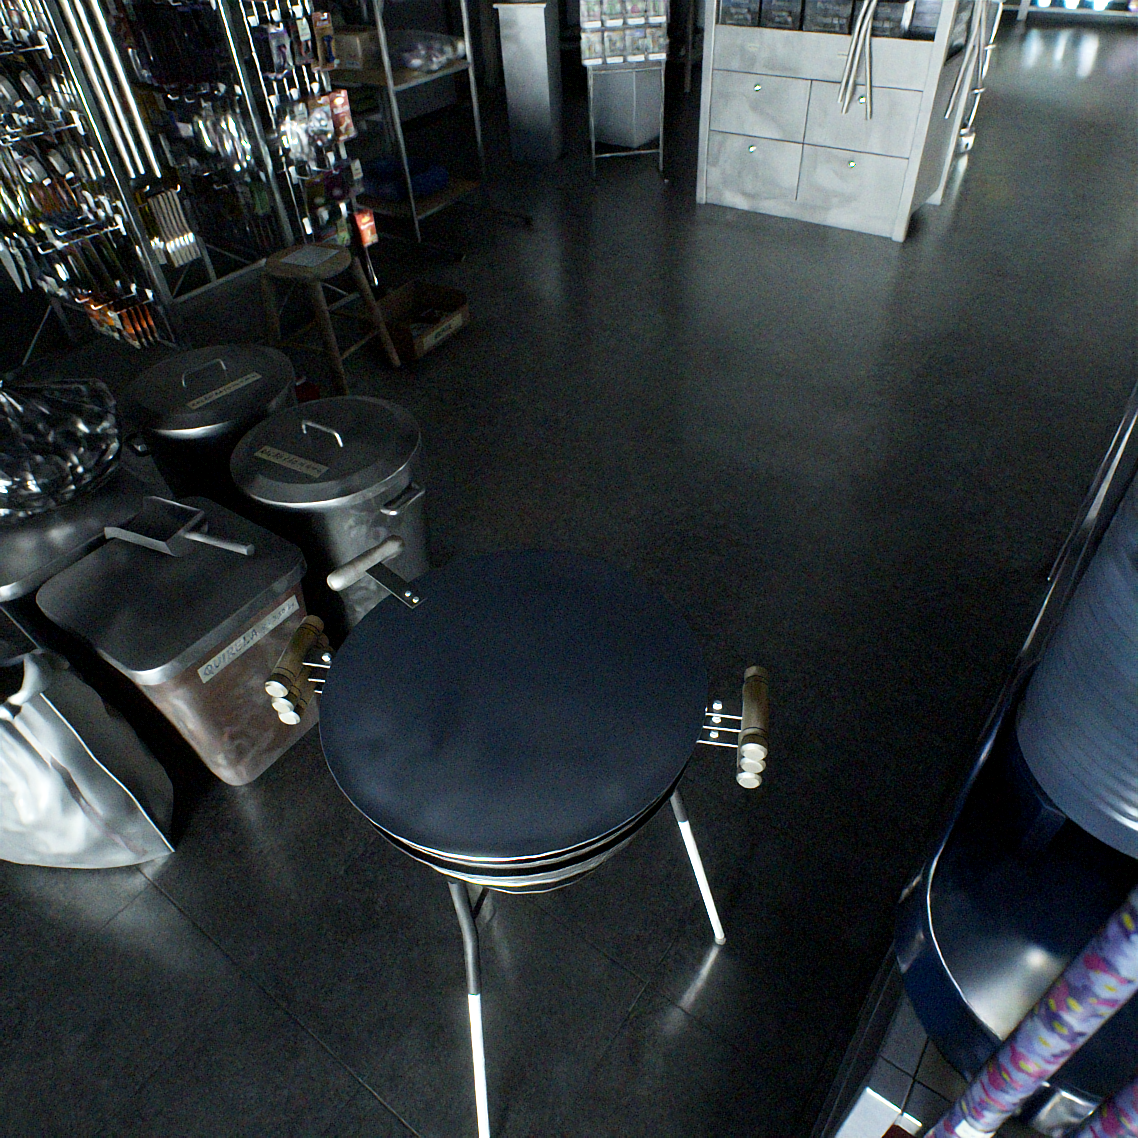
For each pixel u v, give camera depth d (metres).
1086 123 5.043
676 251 3.925
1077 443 2.647
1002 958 0.604
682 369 3.113
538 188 4.669
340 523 1.860
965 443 2.677
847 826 1.712
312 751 1.916
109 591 1.614
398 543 1.120
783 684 1.992
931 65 3.401
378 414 2.009
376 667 0.970
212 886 1.684
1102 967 0.330
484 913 1.614
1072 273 3.546
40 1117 1.394
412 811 0.830
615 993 1.494
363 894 1.655
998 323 3.254
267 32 2.878
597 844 0.830
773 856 1.672
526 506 2.549
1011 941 0.612
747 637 2.109
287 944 1.589
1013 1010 0.578
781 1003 1.468
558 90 4.854
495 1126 1.352
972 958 0.605
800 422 2.813
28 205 2.665
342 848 1.731
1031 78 5.849
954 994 0.536
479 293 3.691
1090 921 0.620
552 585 1.057
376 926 1.606
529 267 3.873
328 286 3.575
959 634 2.081
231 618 1.559
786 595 2.212
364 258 3.667
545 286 3.711
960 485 2.519
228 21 2.819
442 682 0.944
